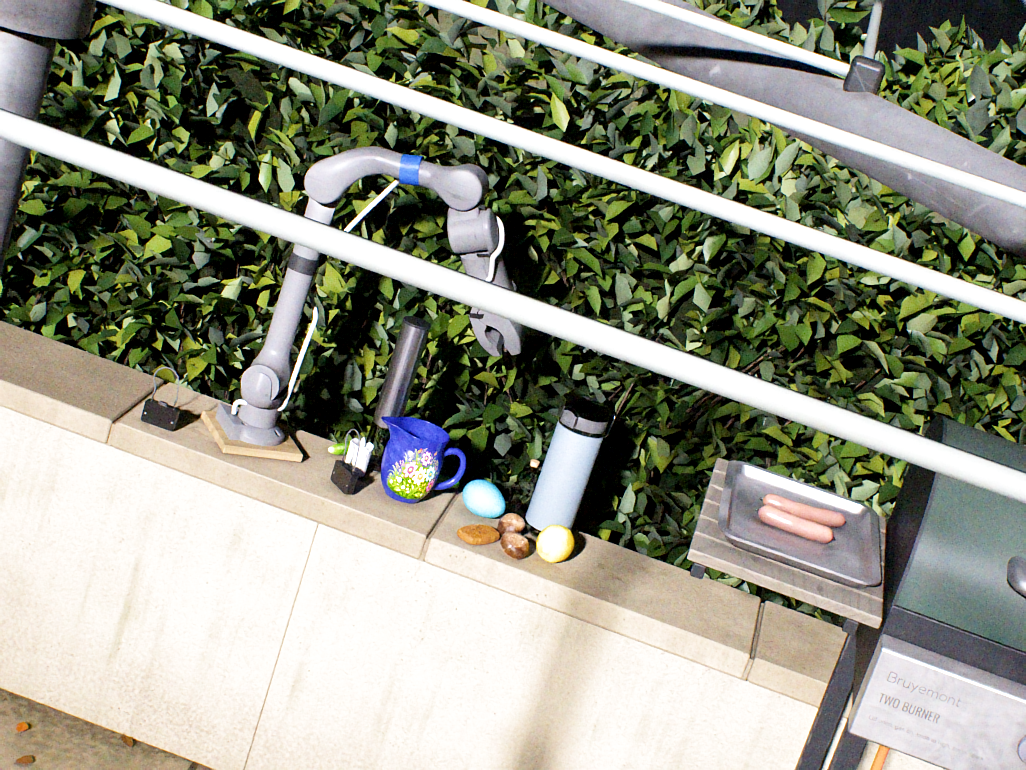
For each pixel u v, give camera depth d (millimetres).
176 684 3592
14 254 3890
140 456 3465
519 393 3937
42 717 3614
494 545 3455
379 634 3498
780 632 3483
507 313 281
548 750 3495
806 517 3006
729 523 2907
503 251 3683
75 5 1053
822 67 608
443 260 3899
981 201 557
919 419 3716
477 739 3514
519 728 3494
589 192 3724
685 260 3781
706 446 3869
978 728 2721
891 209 3563
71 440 3512
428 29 3620
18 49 1060
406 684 3512
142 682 3603
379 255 282
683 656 3377
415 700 3517
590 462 3489
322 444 3642
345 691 3537
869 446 277
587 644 3434
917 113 3565
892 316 3557
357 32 3741
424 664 3497
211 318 4014
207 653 3566
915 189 578
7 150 1080
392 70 3793
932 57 3848
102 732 3627
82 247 3896
